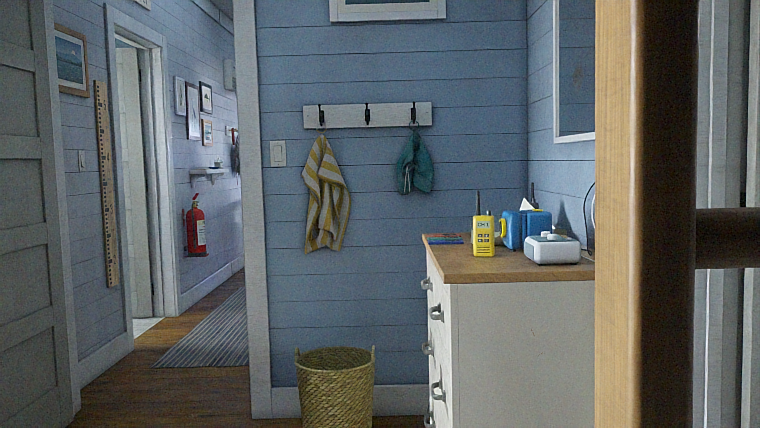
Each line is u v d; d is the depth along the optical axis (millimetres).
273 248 2875
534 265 1633
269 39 2793
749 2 1382
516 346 1560
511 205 2850
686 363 308
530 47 2721
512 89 2805
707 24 1382
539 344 1559
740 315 1443
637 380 310
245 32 2771
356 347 2830
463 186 2844
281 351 2916
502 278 1545
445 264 1686
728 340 1443
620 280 320
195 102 5584
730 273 1430
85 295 3500
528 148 2810
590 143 1964
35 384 2652
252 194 2833
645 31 295
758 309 1391
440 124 2821
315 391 2559
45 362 2733
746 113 1403
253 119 2804
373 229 2864
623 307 317
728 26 1382
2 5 2491
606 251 340
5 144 2468
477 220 1791
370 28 2786
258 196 2834
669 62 296
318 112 2800
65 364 2880
